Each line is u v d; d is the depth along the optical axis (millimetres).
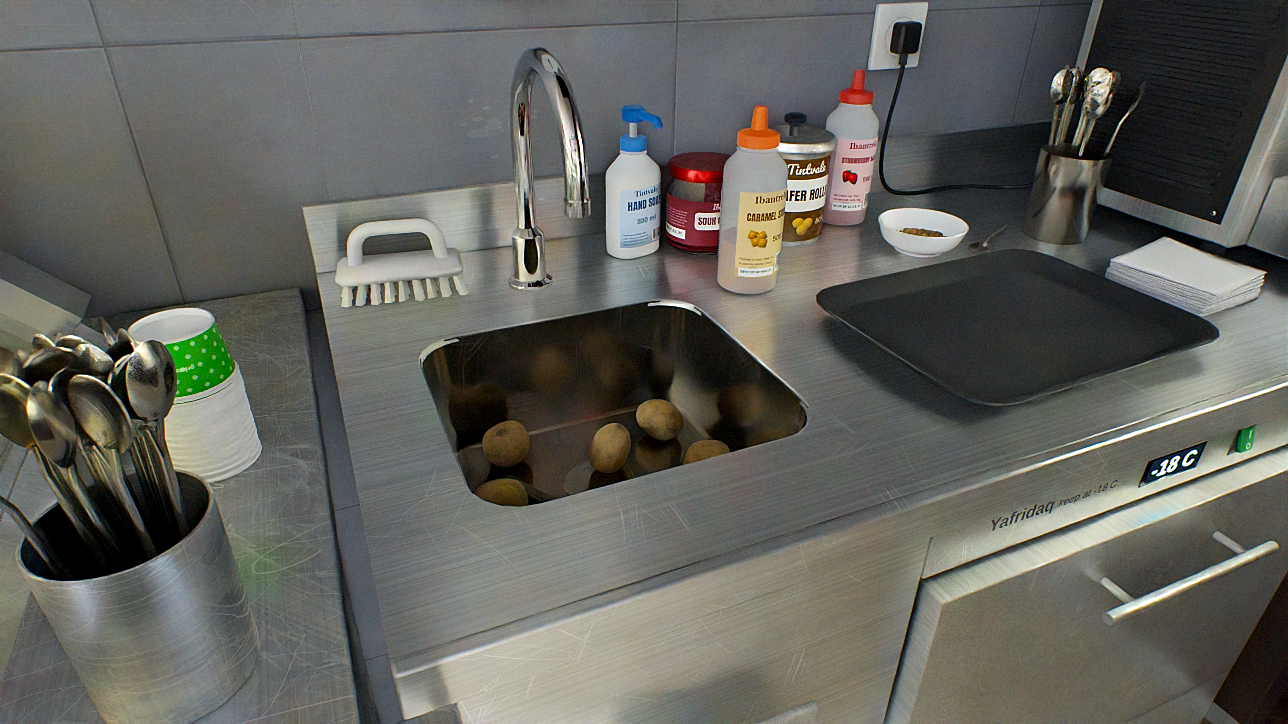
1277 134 866
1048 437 625
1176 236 1025
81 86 739
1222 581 852
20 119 732
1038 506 663
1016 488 595
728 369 785
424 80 860
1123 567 732
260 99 804
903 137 1149
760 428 743
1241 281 821
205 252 850
